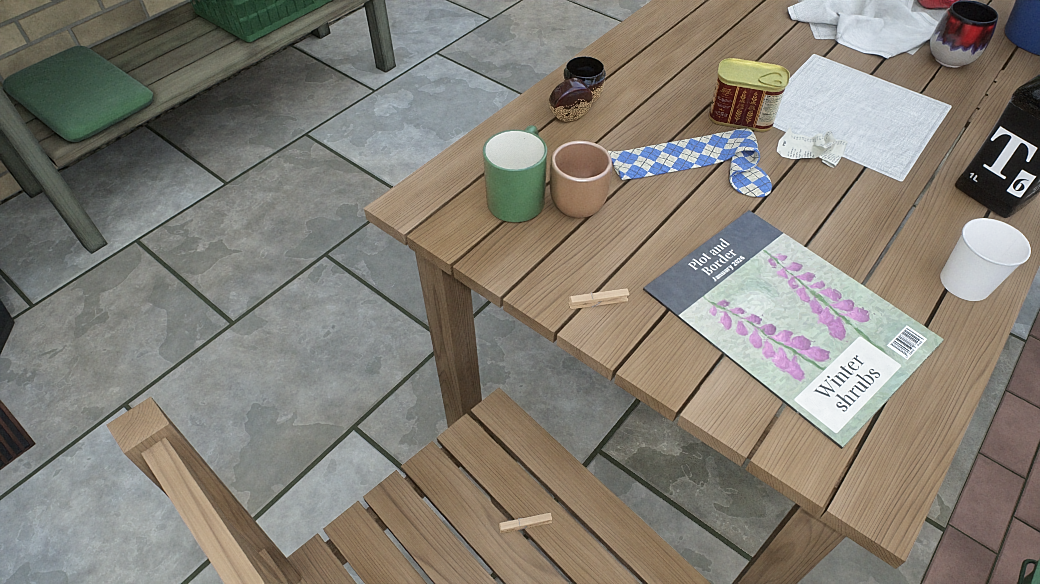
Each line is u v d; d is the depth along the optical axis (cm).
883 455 70.9
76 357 166.9
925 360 78.3
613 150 102.0
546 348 167.8
